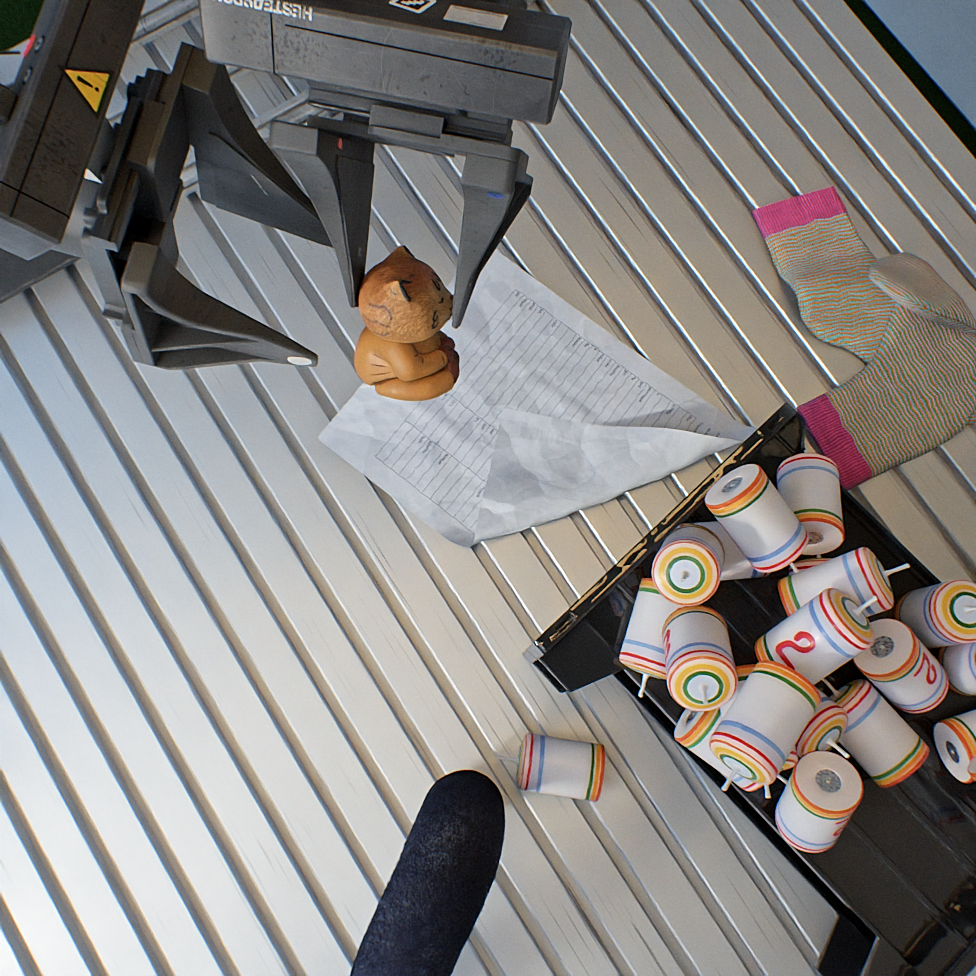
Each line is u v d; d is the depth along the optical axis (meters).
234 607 0.744
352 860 0.705
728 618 0.662
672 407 0.782
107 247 0.397
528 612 0.746
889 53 1.720
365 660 0.748
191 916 0.695
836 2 0.867
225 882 0.700
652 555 0.672
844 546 0.675
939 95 1.703
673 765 0.722
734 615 0.664
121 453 0.781
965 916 0.623
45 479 0.764
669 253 0.825
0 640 0.736
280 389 0.782
